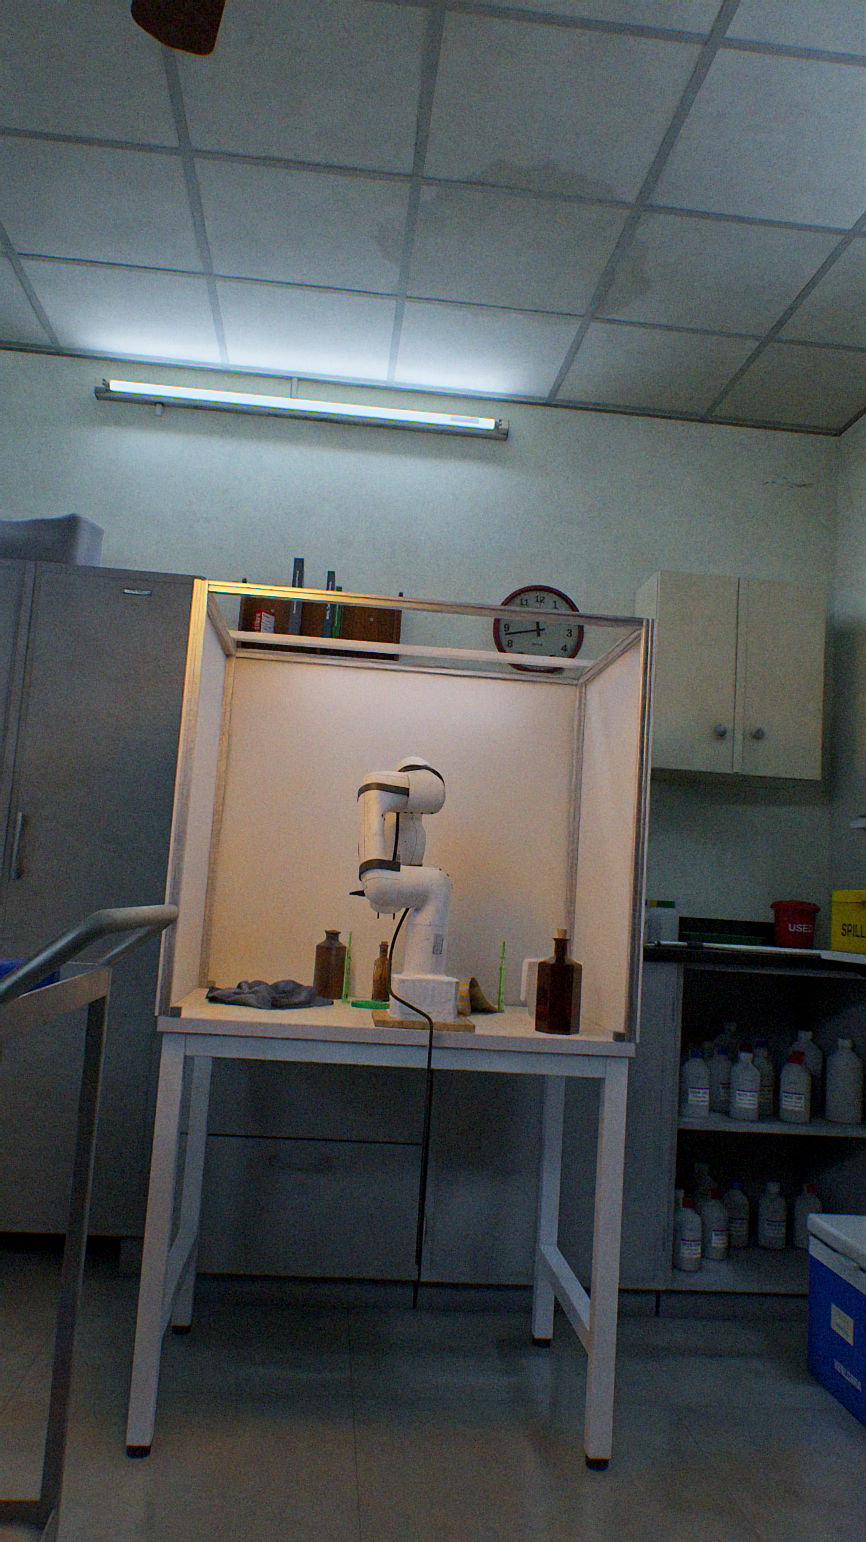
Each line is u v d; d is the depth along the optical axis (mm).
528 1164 2732
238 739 2683
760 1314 2804
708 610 3262
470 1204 2709
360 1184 2691
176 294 3040
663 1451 2088
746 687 3248
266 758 2684
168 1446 1986
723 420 3590
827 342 3067
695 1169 3122
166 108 2310
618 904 2281
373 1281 2726
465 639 3463
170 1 1662
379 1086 2720
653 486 3575
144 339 3304
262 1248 2654
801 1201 3127
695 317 2984
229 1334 2500
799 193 2449
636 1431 2161
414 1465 1976
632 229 2615
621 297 2910
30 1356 2319
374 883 2116
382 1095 2718
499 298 2953
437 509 3500
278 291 2991
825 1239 2464
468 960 2671
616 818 2351
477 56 2113
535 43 2072
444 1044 2049
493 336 3153
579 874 2668
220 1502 1817
